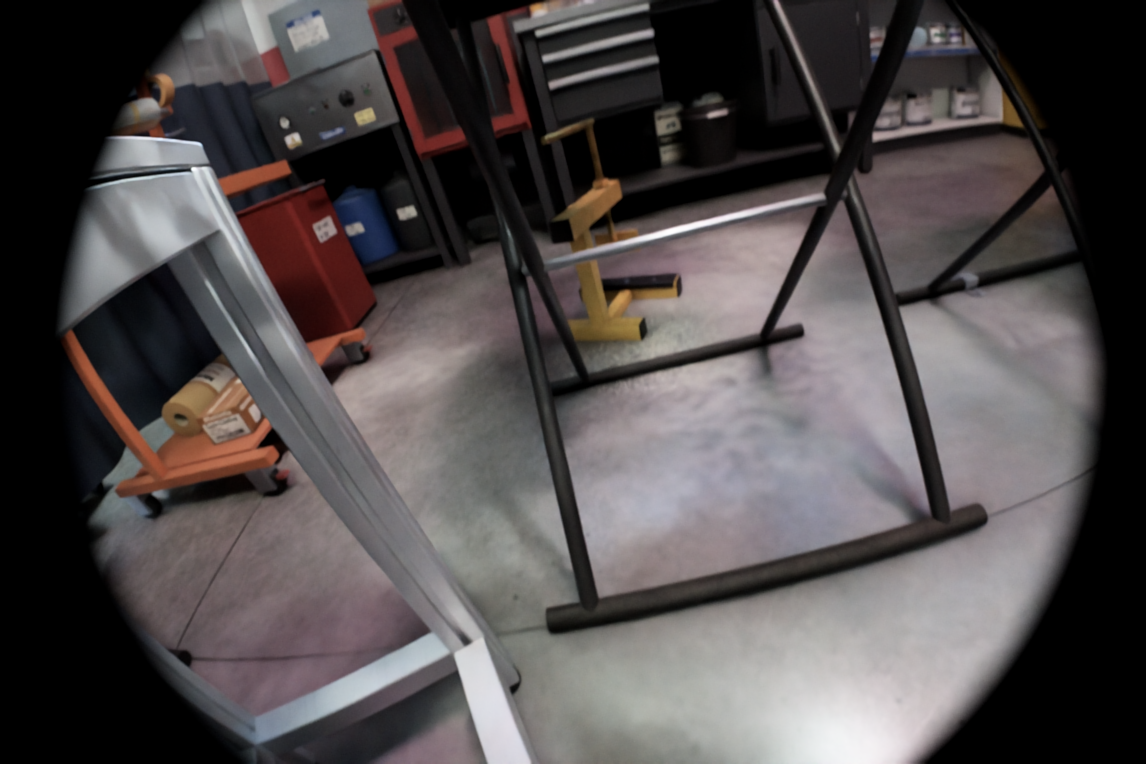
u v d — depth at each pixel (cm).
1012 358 79.1
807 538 61.6
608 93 182.4
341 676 59.1
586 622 57.2
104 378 108.3
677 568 62.9
